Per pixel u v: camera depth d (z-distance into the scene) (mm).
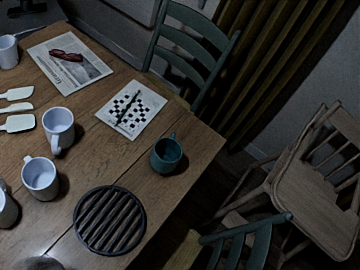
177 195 704
